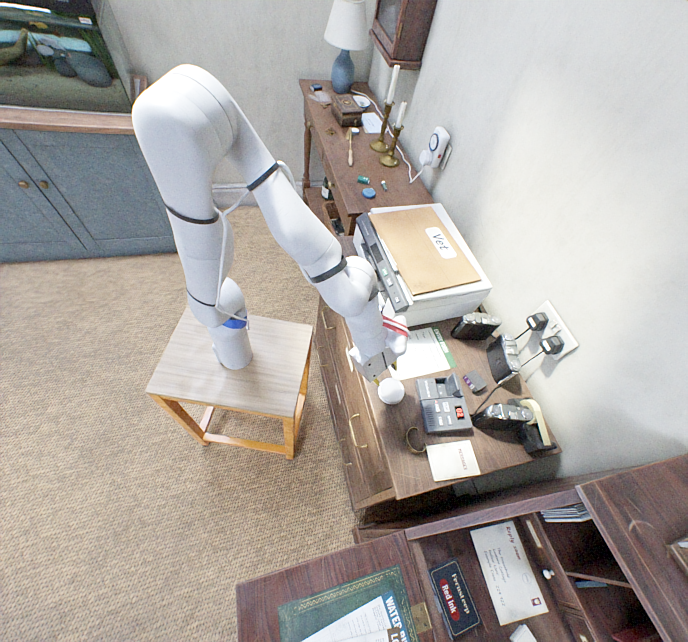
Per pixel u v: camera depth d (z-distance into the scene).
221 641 1.168
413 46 1.290
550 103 0.829
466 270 0.995
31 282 1.788
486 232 1.110
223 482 1.417
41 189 1.524
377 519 1.424
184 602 1.205
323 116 1.581
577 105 0.767
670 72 0.611
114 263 1.926
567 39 0.775
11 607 1.154
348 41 1.500
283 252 2.156
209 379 0.950
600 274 0.763
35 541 1.243
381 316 0.641
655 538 0.548
